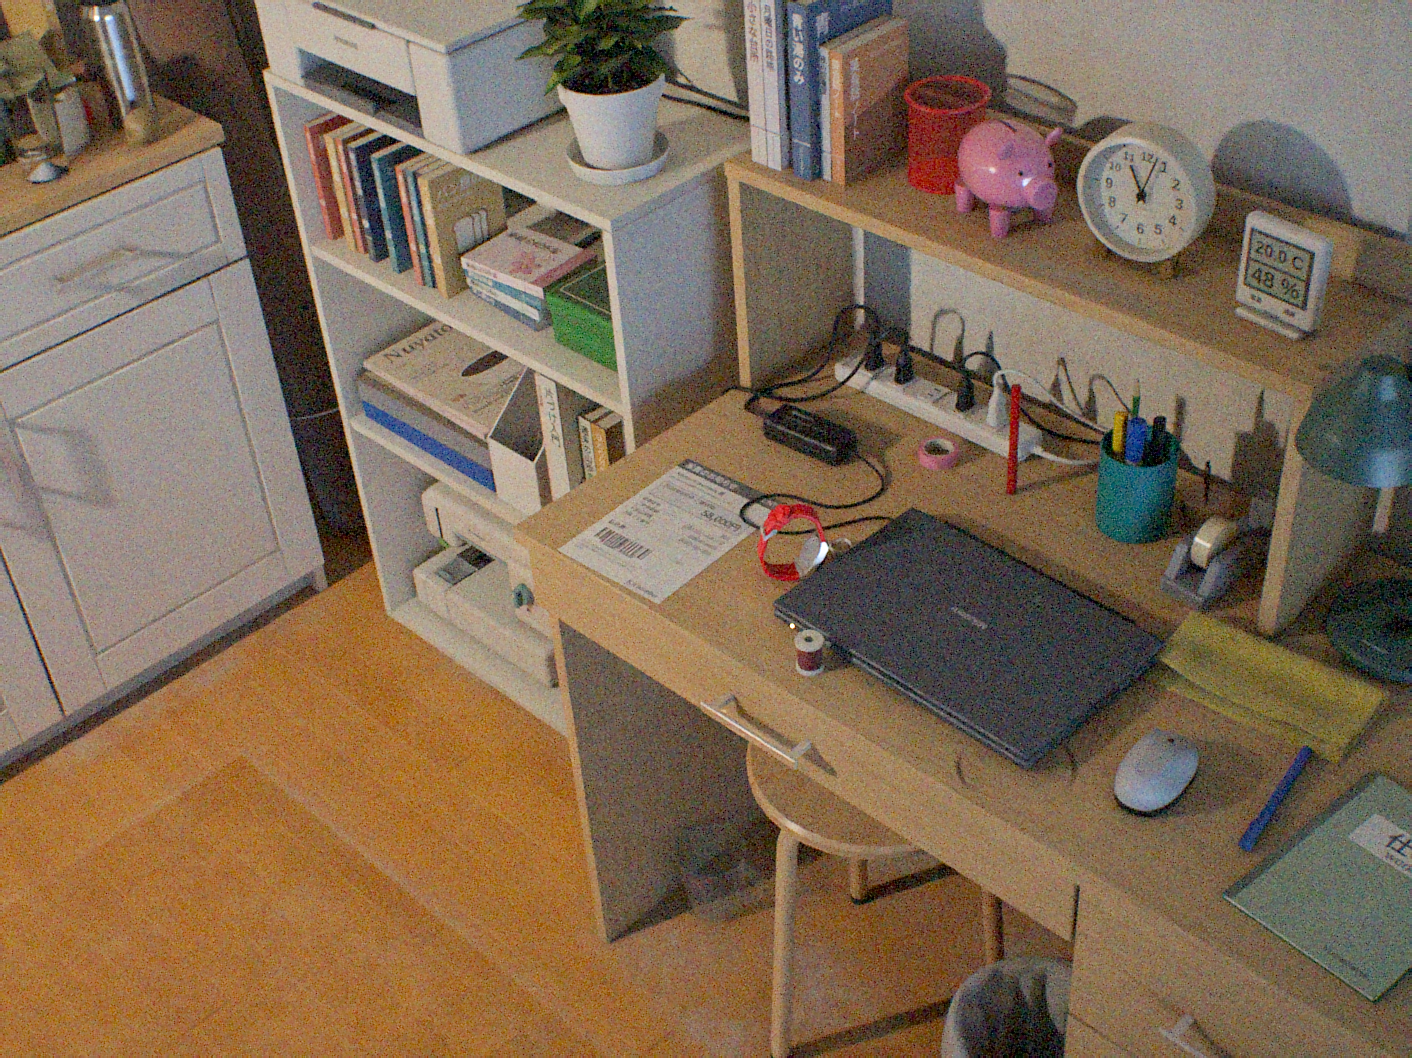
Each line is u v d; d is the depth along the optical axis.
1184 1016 1.555
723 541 1.936
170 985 2.419
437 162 2.352
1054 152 1.883
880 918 2.433
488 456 2.544
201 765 2.747
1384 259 1.668
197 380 2.682
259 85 3.102
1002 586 1.815
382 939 2.458
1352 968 1.442
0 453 2.493
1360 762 1.627
